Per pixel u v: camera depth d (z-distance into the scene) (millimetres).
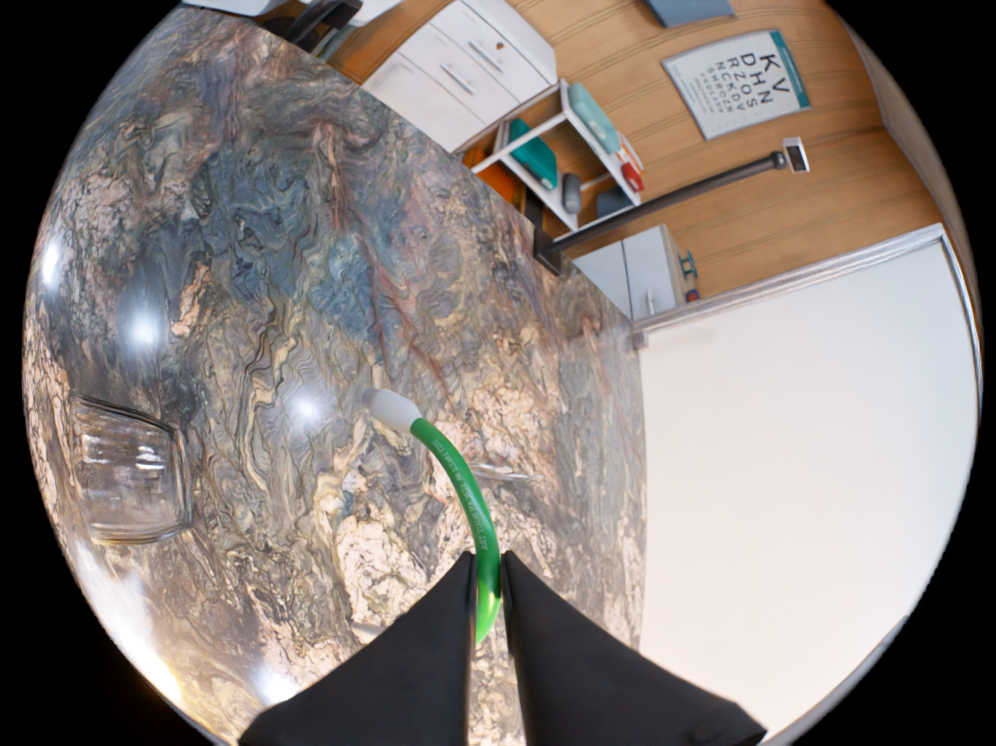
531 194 1984
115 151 134
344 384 295
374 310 335
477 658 309
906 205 843
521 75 1073
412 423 143
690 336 753
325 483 260
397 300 358
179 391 190
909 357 386
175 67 167
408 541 300
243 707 125
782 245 1380
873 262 476
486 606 113
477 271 461
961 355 239
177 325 196
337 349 298
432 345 379
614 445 628
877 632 194
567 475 502
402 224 384
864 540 357
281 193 279
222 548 184
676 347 767
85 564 69
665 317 784
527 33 1069
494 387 434
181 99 188
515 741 293
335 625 224
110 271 150
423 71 1067
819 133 1259
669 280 1340
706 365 707
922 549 206
